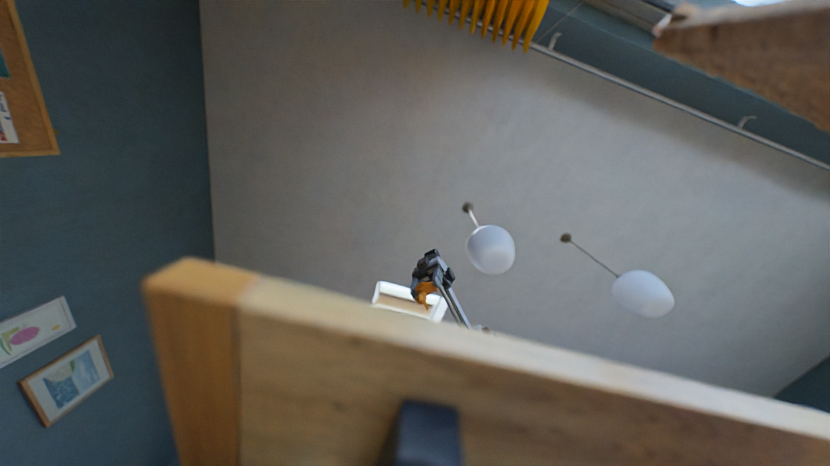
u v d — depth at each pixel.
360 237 2.239
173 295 0.184
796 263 2.355
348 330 0.200
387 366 0.217
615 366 0.263
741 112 1.547
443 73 1.711
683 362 2.929
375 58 1.675
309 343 0.206
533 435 0.262
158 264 1.779
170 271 0.195
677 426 0.256
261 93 1.761
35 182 1.093
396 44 1.642
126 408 1.852
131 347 1.755
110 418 1.749
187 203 1.872
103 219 1.378
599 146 1.912
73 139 1.172
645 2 1.077
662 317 2.636
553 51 1.425
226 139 1.890
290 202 2.100
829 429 0.280
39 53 1.006
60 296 1.278
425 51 1.658
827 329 2.709
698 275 2.412
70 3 1.048
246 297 0.197
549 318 2.642
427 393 0.233
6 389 1.187
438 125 1.849
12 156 1.001
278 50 1.656
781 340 2.779
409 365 0.217
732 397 0.278
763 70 0.240
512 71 1.706
